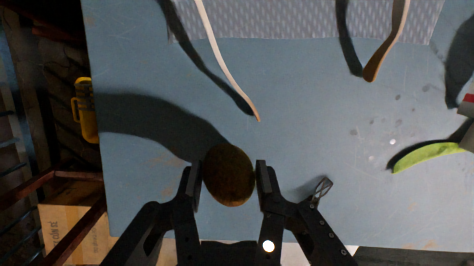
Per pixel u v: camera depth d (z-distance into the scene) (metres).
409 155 0.219
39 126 1.073
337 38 0.184
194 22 0.175
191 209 0.126
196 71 0.188
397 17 0.152
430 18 0.181
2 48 0.855
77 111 1.055
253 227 0.248
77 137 1.099
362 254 1.444
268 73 0.191
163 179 0.223
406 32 0.184
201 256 0.098
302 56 0.188
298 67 0.191
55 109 1.048
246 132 0.209
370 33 0.183
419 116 0.210
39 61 0.975
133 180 0.222
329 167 0.226
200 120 0.203
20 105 0.943
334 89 0.198
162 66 0.186
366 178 0.232
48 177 0.976
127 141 0.207
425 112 0.209
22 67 0.981
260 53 0.185
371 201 0.242
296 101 0.201
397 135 0.216
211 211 0.238
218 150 0.174
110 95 0.192
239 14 0.174
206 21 0.141
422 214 0.250
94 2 0.168
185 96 0.195
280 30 0.179
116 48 0.180
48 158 1.131
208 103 0.198
